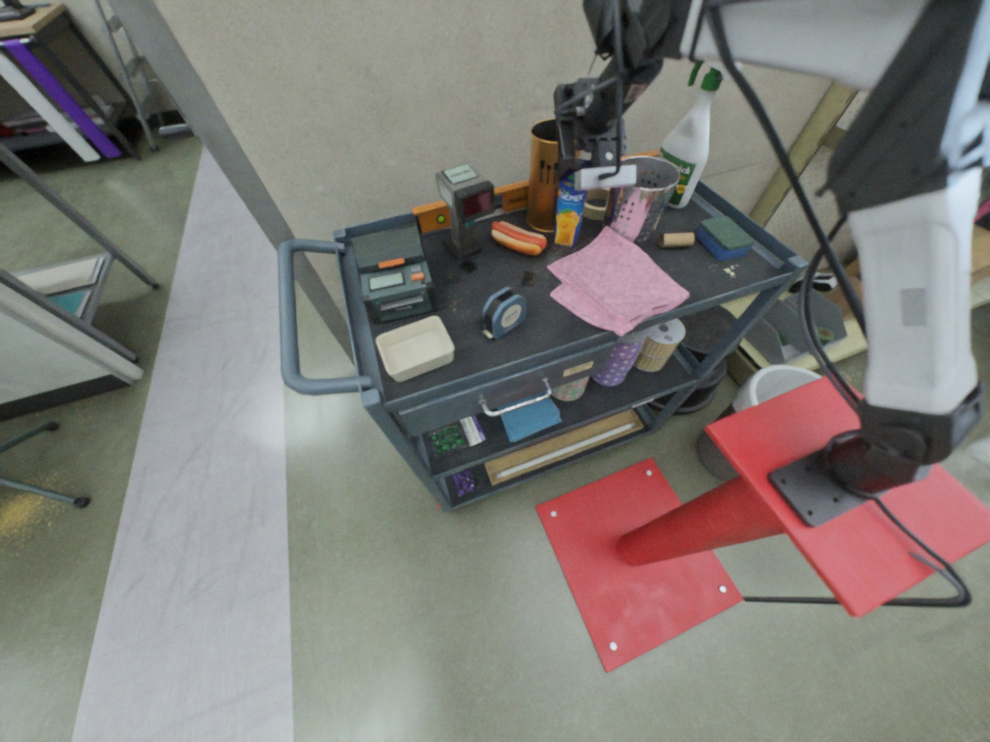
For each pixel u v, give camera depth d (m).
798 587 1.121
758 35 0.297
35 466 1.423
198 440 1.465
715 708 0.972
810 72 0.282
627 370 0.921
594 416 0.924
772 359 1.396
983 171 1.571
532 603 1.118
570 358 0.595
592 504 1.267
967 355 0.302
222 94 0.545
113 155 2.713
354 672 1.037
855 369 1.562
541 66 0.665
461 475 1.180
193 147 2.952
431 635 1.080
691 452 1.375
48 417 1.548
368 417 1.501
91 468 1.411
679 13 0.329
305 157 0.648
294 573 1.184
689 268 0.673
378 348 0.587
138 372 1.639
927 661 1.013
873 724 0.946
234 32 0.500
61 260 2.160
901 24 0.229
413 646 1.067
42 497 1.352
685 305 0.620
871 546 0.389
